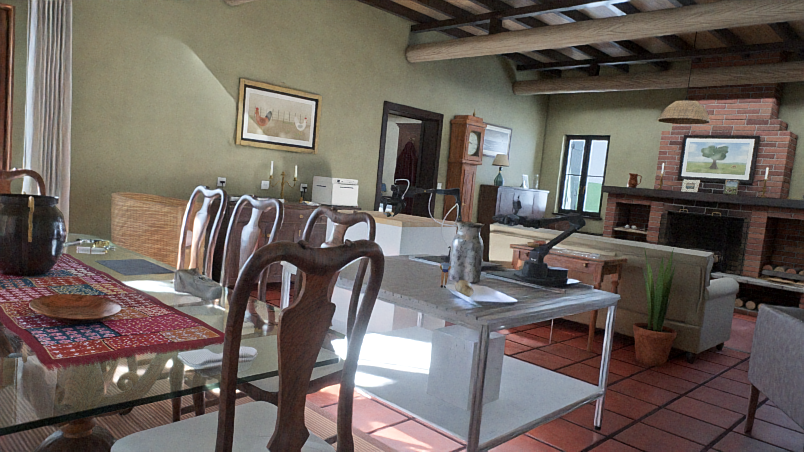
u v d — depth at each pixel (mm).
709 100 7612
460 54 6617
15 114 4372
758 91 7232
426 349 3390
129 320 1611
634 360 4425
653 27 5073
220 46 5439
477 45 6393
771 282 6741
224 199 3117
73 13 4557
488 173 8727
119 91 4862
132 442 1426
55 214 2053
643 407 3436
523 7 6039
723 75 6843
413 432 2786
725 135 7416
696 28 4874
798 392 2596
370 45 6744
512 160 9139
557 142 9552
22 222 1964
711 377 4198
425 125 7914
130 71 4904
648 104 8528
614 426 3106
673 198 7711
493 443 2286
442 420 2402
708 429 3202
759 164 7187
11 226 1952
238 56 5581
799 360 2619
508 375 3063
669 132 7918
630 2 5992
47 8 4310
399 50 7084
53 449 1567
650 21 5074
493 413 2530
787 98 7344
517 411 2580
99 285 1995
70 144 4654
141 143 5041
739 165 7303
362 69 6704
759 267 7054
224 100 5536
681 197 7541
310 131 6282
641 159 8593
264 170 5945
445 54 6750
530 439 2837
